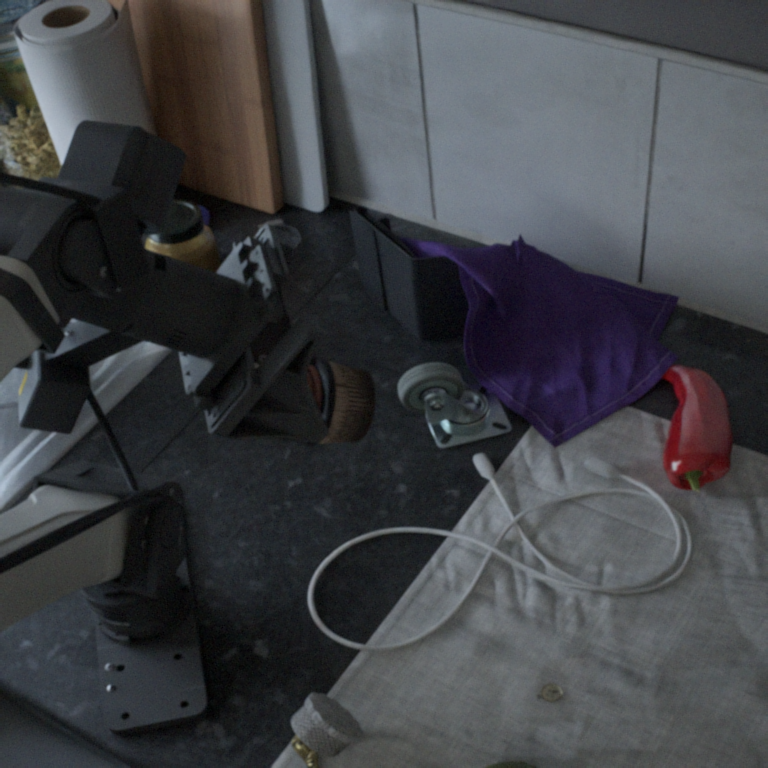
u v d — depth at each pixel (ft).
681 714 2.483
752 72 2.644
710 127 2.828
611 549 2.788
